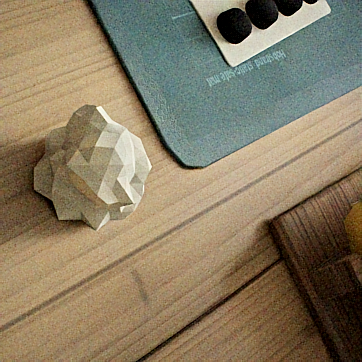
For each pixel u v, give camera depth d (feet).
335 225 1.149
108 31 1.024
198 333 0.964
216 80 1.121
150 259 0.956
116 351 0.884
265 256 1.079
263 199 1.113
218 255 1.026
